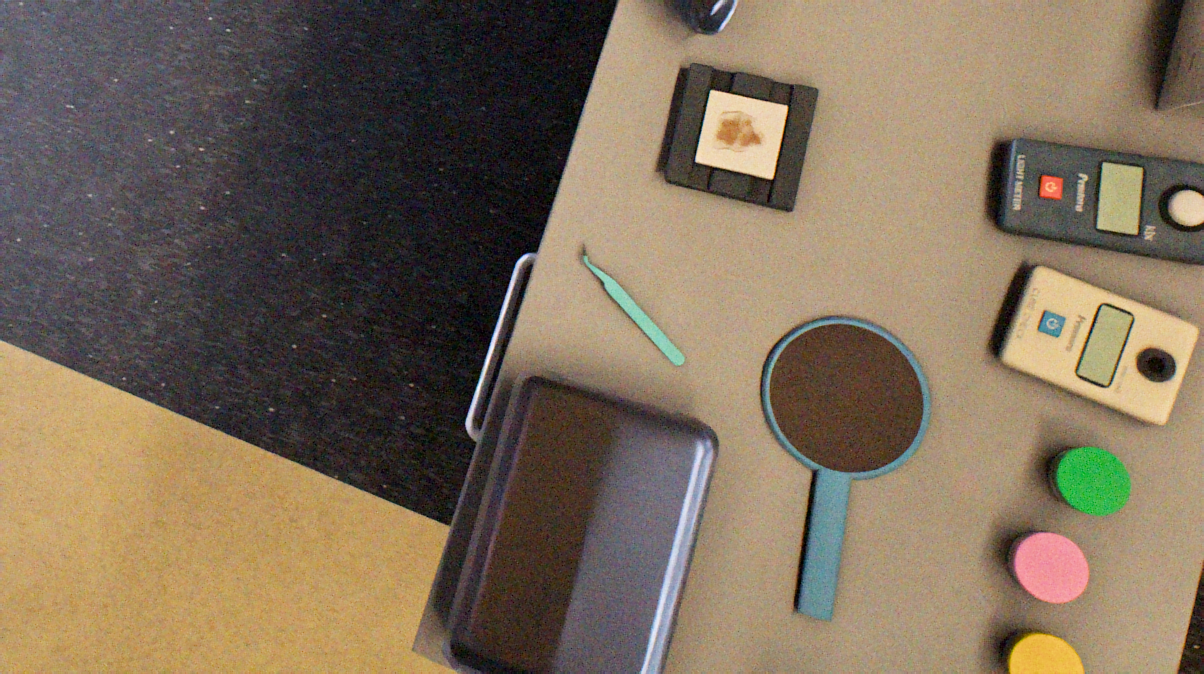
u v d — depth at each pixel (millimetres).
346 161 2221
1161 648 1038
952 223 1149
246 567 2108
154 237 2282
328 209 2210
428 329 2119
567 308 1220
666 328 1192
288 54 2294
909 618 1088
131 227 2298
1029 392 1103
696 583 1137
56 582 2186
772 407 1146
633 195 1227
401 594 2035
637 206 1224
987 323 1124
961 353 1124
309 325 2172
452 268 2131
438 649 1181
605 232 1226
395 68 2236
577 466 1182
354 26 2273
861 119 1189
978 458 1102
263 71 2299
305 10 2305
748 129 1194
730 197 1197
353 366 2137
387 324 2138
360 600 2049
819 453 1128
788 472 1138
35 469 2242
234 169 2271
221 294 2225
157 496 2174
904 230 1158
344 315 2161
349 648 2037
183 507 2158
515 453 1196
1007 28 1174
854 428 1125
